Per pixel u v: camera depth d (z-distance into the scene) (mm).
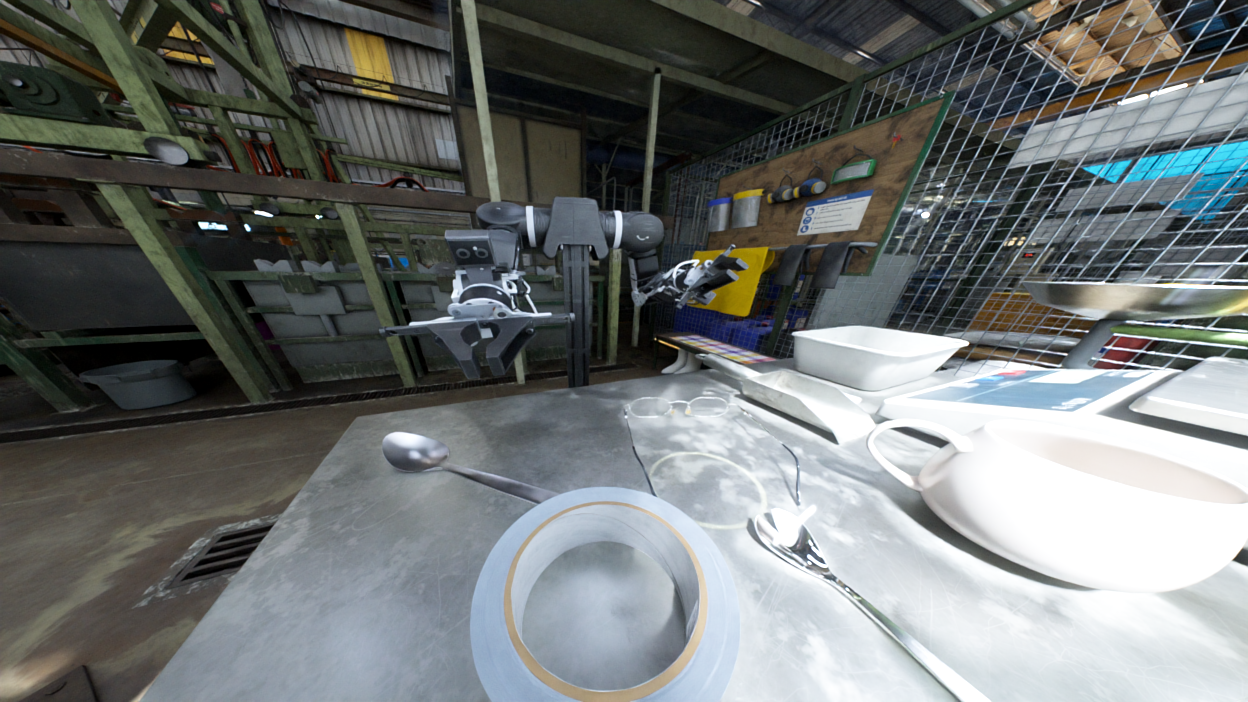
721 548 180
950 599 154
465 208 1717
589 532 177
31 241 1386
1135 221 1832
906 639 133
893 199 1219
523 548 139
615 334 2559
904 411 307
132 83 1137
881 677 124
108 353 1838
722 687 94
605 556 174
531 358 2740
